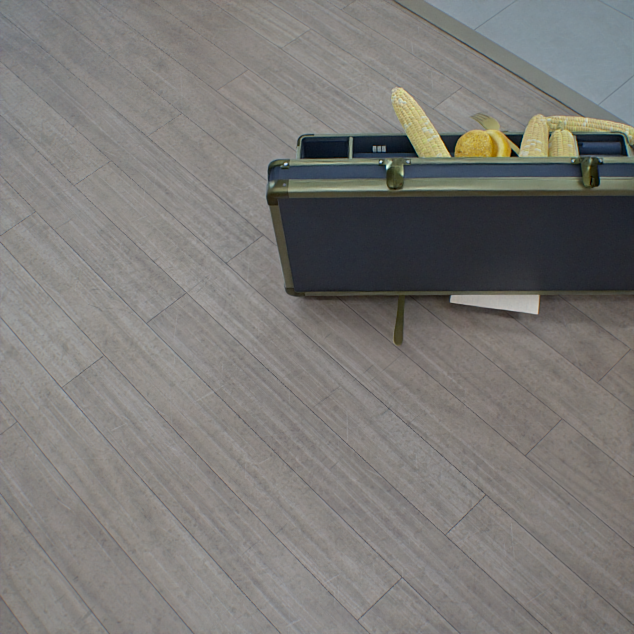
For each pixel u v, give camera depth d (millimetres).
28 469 1330
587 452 1298
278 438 1338
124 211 1599
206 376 1403
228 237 1553
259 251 1533
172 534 1263
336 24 1850
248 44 1830
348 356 1409
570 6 1846
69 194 1630
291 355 1416
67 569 1242
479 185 1128
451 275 1320
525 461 1296
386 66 1771
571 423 1325
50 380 1414
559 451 1301
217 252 1537
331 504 1276
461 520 1252
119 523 1276
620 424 1319
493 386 1366
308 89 1746
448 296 1461
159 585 1223
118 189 1629
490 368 1384
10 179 1660
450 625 1173
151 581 1227
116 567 1240
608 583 1190
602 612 1169
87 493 1304
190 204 1600
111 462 1330
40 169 1669
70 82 1799
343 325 1442
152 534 1265
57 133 1720
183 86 1771
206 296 1487
